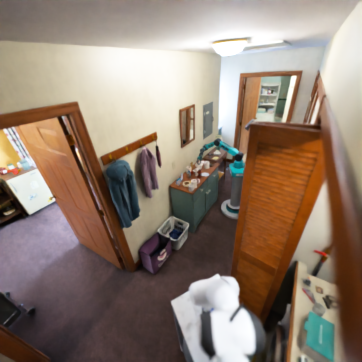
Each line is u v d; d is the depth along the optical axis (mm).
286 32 1266
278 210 1044
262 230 1185
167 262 2408
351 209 215
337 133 431
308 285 1222
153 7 577
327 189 339
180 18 726
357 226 192
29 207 3313
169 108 2195
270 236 1154
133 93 1687
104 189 1642
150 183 2109
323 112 718
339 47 932
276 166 926
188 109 2511
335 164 331
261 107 6356
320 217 1145
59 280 2283
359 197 236
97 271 2357
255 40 1594
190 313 1109
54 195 2241
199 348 969
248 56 3471
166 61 1963
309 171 845
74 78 1236
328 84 977
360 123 309
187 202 2525
